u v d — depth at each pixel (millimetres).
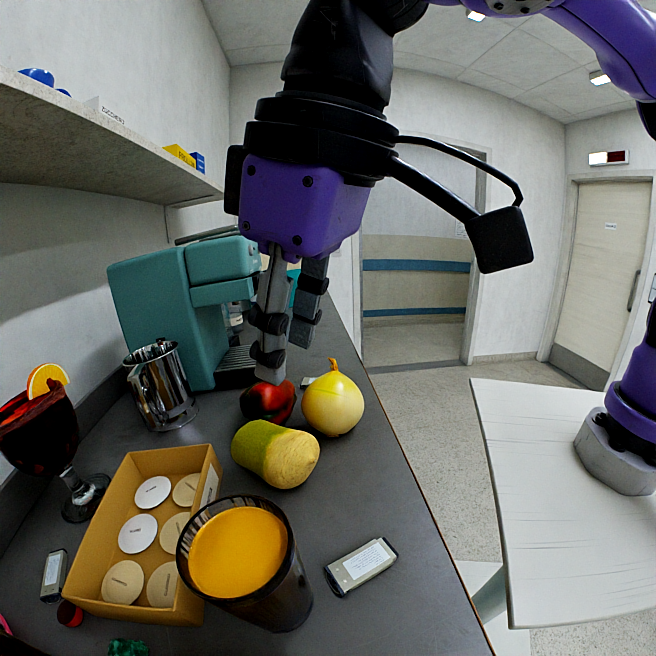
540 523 218
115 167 294
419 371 2536
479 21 569
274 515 157
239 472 317
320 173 77
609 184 1413
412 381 2365
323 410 337
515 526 221
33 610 95
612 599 130
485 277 2207
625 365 1660
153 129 506
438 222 3187
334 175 79
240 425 405
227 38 688
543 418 372
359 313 2167
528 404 408
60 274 313
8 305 200
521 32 581
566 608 139
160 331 404
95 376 436
